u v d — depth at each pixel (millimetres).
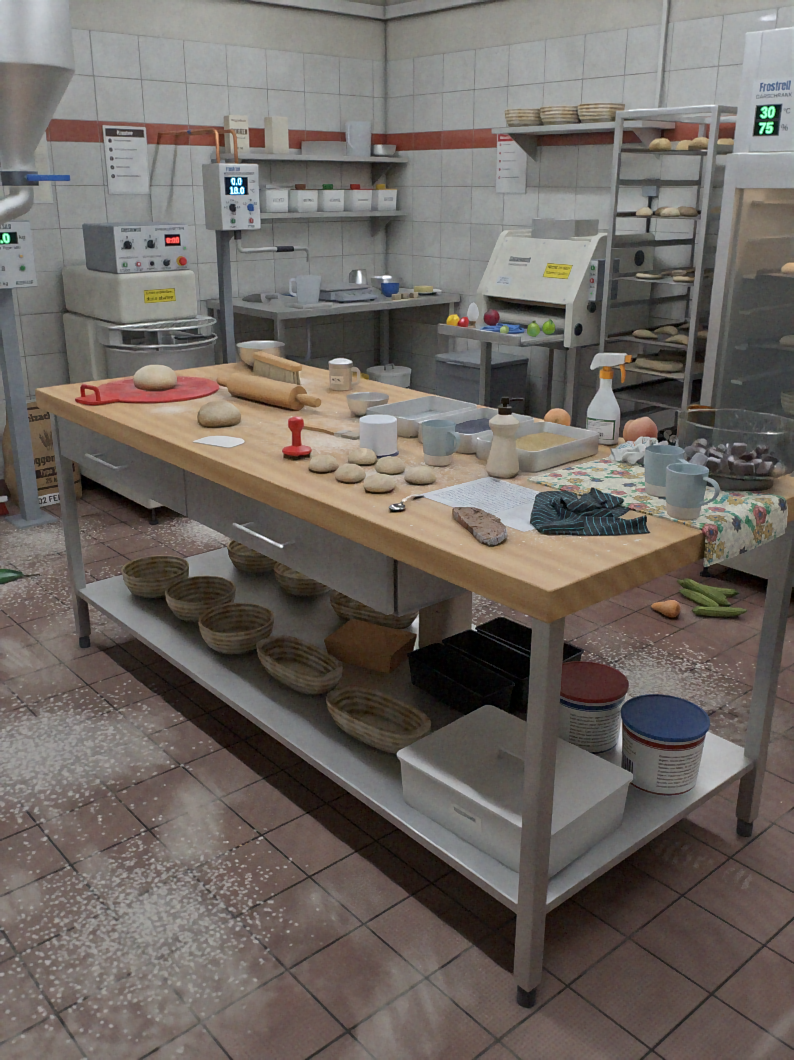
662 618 3575
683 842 2357
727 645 3367
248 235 5448
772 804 2503
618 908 2141
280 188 5506
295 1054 1779
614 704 2274
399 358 6245
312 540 2063
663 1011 1874
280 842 2352
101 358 4716
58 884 2209
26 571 3992
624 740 2191
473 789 1978
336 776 2242
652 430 2324
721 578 3941
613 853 1979
